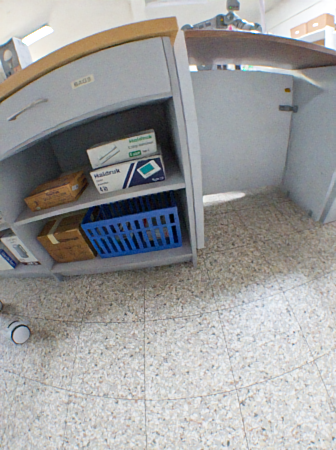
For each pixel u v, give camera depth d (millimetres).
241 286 631
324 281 520
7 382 354
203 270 737
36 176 732
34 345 511
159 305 639
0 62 230
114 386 395
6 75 239
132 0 1300
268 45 330
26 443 195
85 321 612
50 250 710
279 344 408
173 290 685
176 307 620
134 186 543
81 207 530
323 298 468
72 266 746
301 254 664
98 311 648
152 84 310
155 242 710
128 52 258
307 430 174
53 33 1675
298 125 747
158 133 900
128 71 286
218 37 309
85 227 633
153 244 769
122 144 497
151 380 408
